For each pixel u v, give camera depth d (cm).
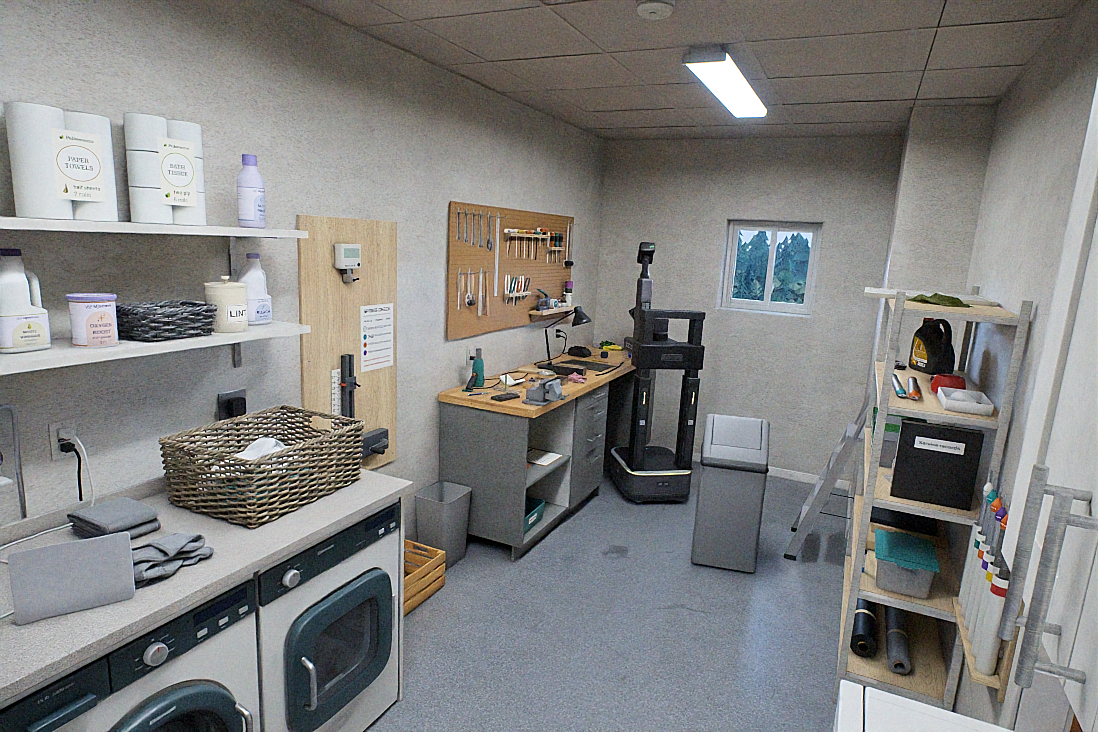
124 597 149.9
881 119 397.3
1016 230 256.7
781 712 253.4
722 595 336.4
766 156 484.1
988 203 328.8
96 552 144.8
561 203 474.1
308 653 193.9
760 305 516.3
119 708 146.6
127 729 146.1
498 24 256.9
